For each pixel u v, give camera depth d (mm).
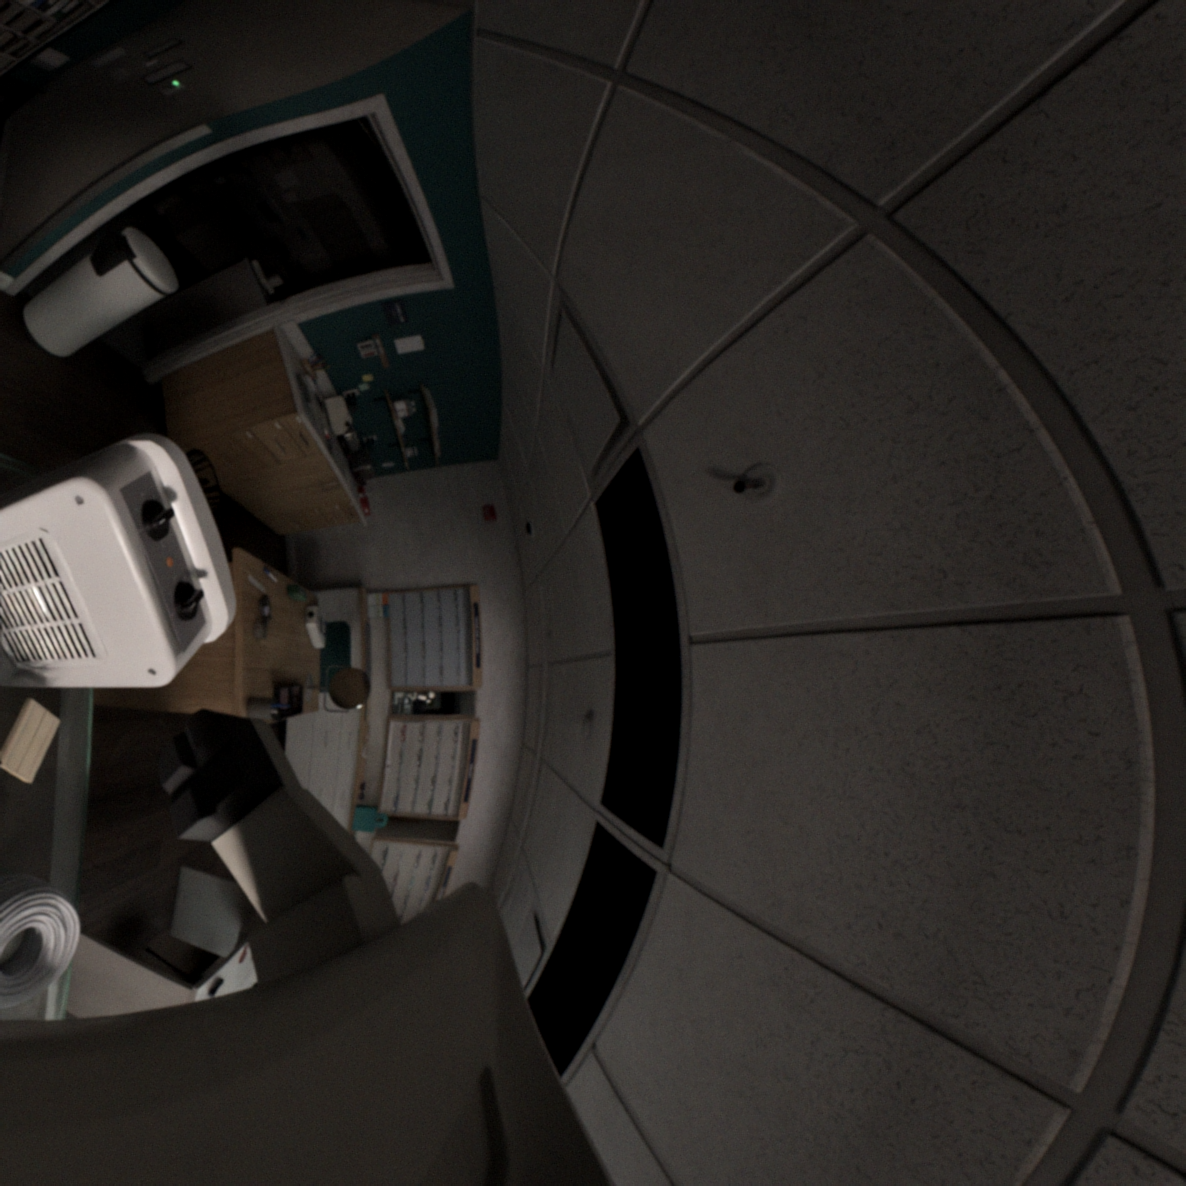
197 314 2050
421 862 2249
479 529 2097
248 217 2415
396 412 1877
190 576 302
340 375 1873
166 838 2289
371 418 2169
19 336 1778
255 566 1389
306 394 1680
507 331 581
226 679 1344
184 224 2826
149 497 276
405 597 2733
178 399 2216
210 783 63
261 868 59
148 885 2189
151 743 2196
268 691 1424
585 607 562
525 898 685
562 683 882
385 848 2584
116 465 266
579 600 632
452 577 2364
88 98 1067
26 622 361
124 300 1464
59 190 1253
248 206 2264
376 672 2944
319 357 1752
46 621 345
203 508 294
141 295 1419
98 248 1303
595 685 445
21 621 368
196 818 63
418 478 2578
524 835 1049
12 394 1733
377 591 2971
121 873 2042
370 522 3015
